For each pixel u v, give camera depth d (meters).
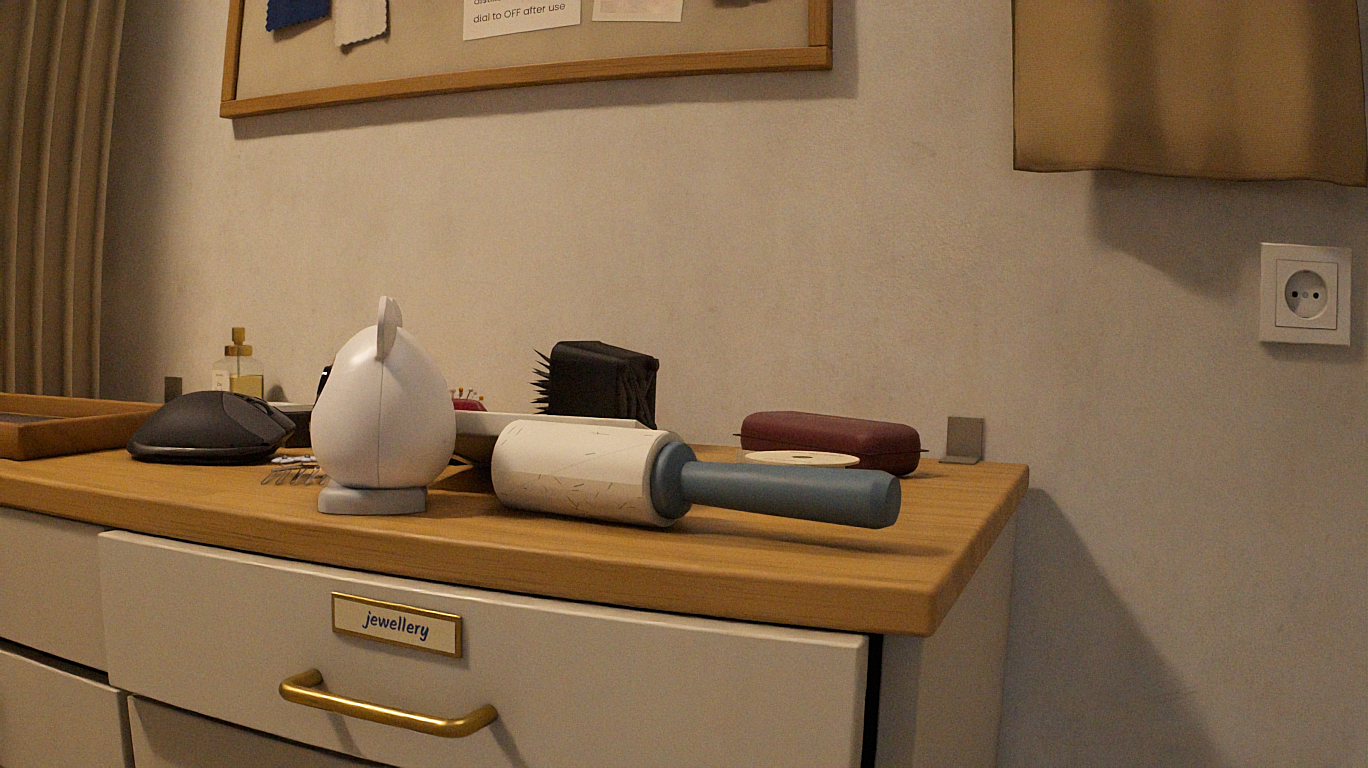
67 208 1.238
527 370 1.128
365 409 0.625
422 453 0.640
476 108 1.132
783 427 0.902
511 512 0.663
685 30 1.037
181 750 0.666
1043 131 0.894
